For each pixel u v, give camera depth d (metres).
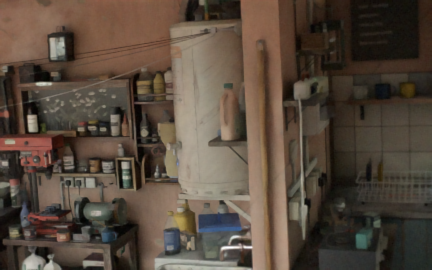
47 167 4.627
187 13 4.510
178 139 3.782
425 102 3.875
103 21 4.680
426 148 4.090
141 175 4.754
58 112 4.889
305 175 3.316
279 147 2.925
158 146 4.550
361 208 3.728
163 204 4.730
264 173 2.921
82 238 4.498
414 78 4.056
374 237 3.058
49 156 4.632
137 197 4.789
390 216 3.641
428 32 4.001
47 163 4.646
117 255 4.662
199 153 3.673
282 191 2.948
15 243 4.621
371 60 4.131
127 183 4.701
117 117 4.663
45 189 5.031
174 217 3.995
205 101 3.617
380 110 4.147
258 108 2.930
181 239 3.927
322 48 3.195
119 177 4.712
